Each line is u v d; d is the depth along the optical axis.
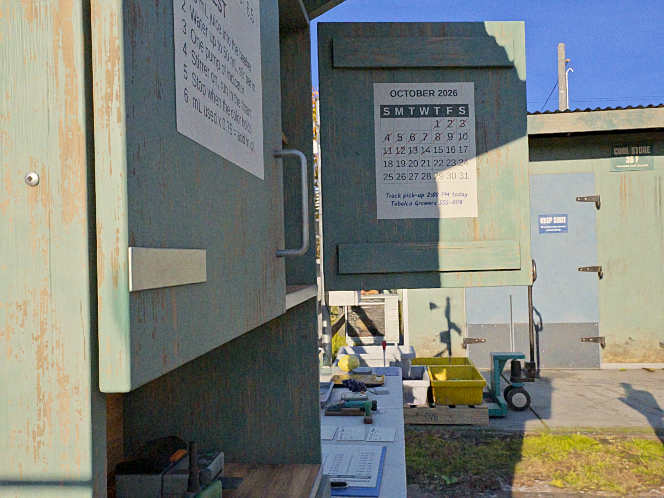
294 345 1.167
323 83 1.178
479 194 1.195
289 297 0.851
